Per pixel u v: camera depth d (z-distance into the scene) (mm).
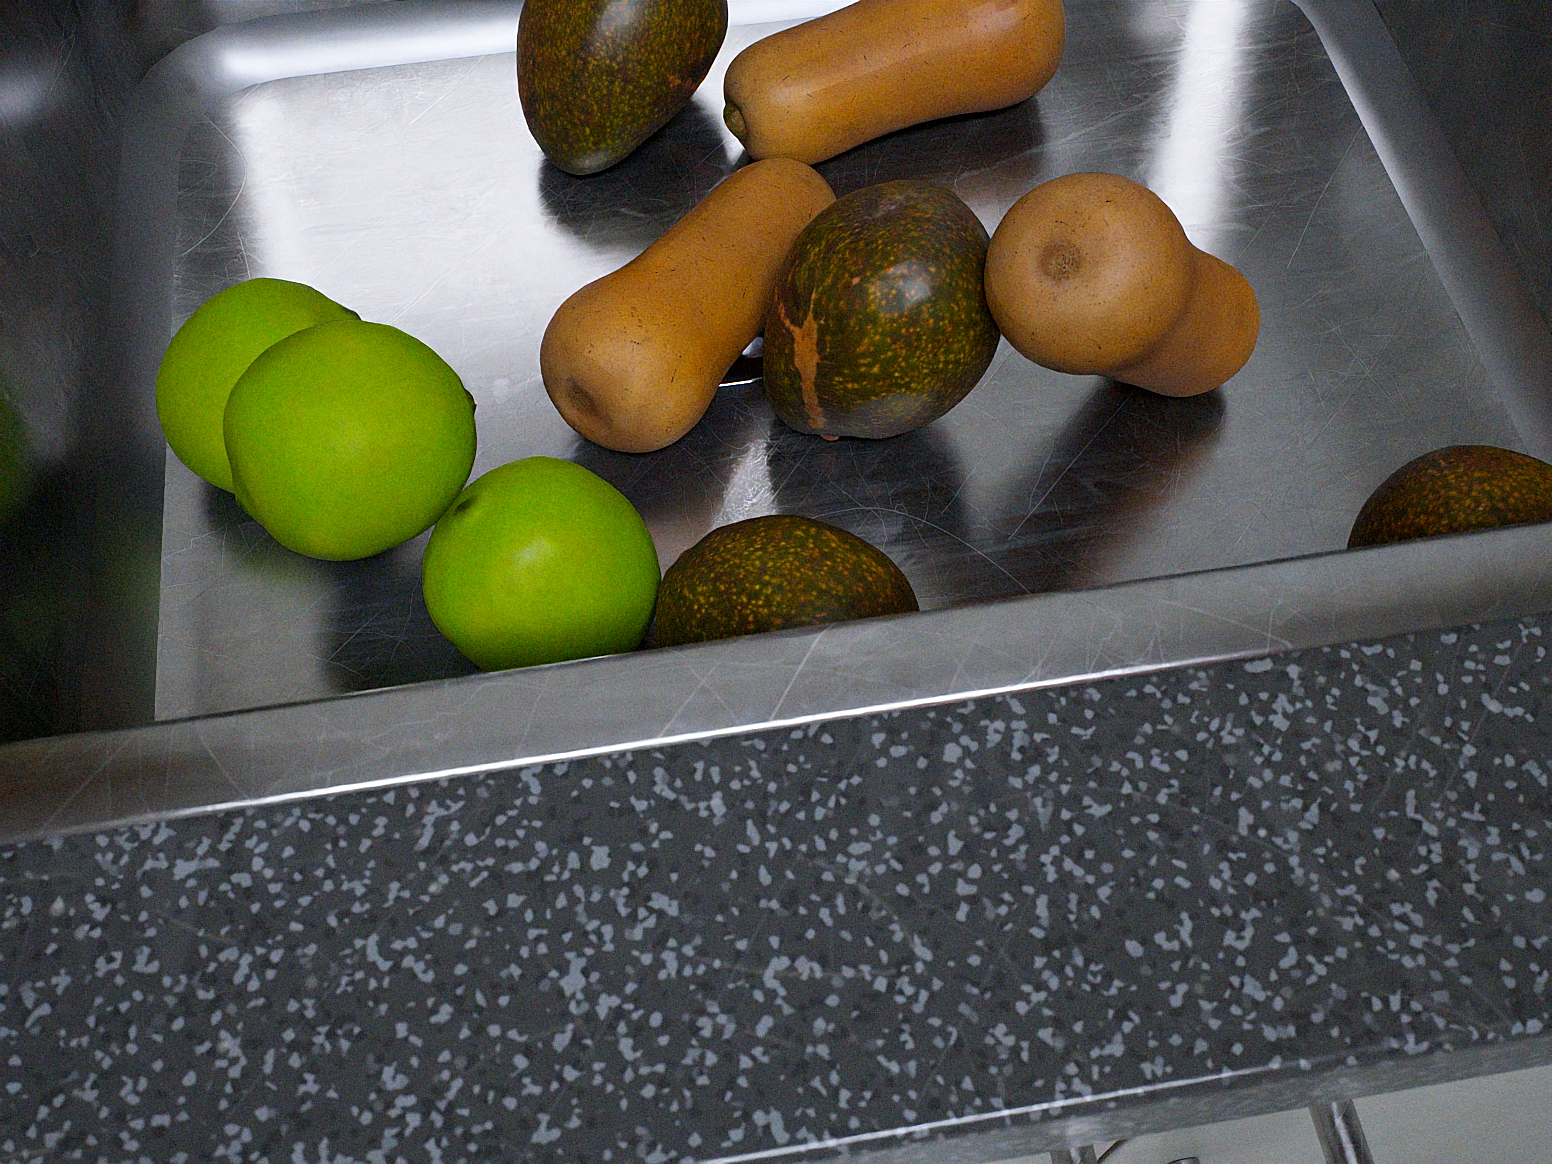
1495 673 267
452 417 434
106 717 455
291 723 261
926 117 577
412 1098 232
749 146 570
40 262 478
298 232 573
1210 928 244
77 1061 235
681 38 548
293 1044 236
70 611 458
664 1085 233
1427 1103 486
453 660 482
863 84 556
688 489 515
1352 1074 239
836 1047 235
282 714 262
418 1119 230
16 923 246
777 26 624
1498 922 245
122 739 260
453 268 564
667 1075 233
